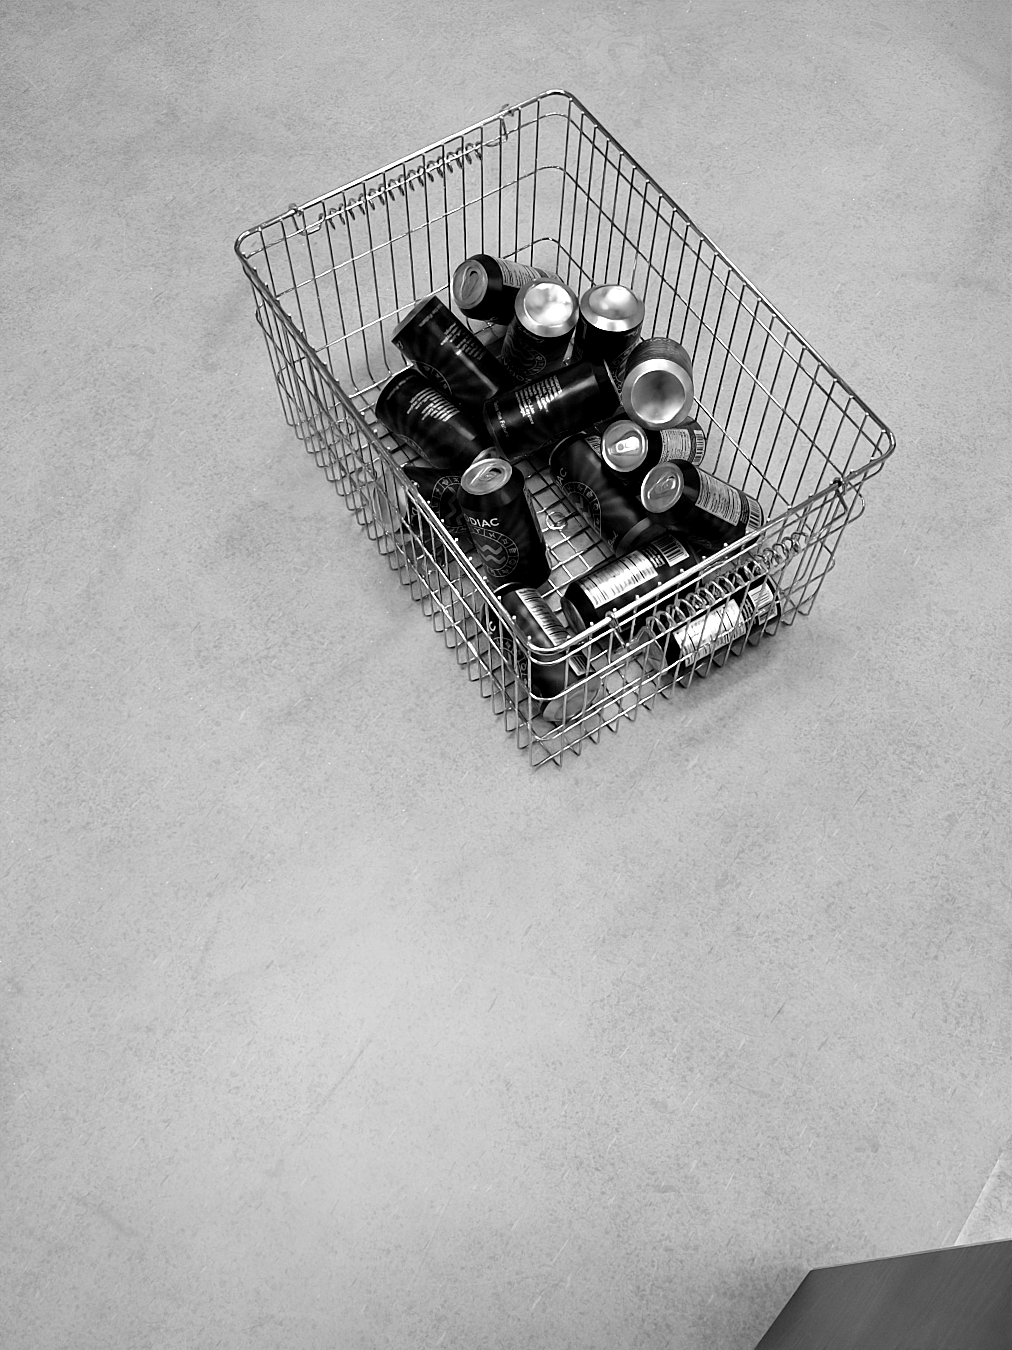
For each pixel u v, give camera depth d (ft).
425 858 3.614
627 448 3.778
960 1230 3.212
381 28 5.034
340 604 3.955
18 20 5.047
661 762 3.738
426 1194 3.243
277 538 4.053
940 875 3.598
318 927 3.530
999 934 3.528
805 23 5.054
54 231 4.588
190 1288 3.151
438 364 4.044
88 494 4.120
